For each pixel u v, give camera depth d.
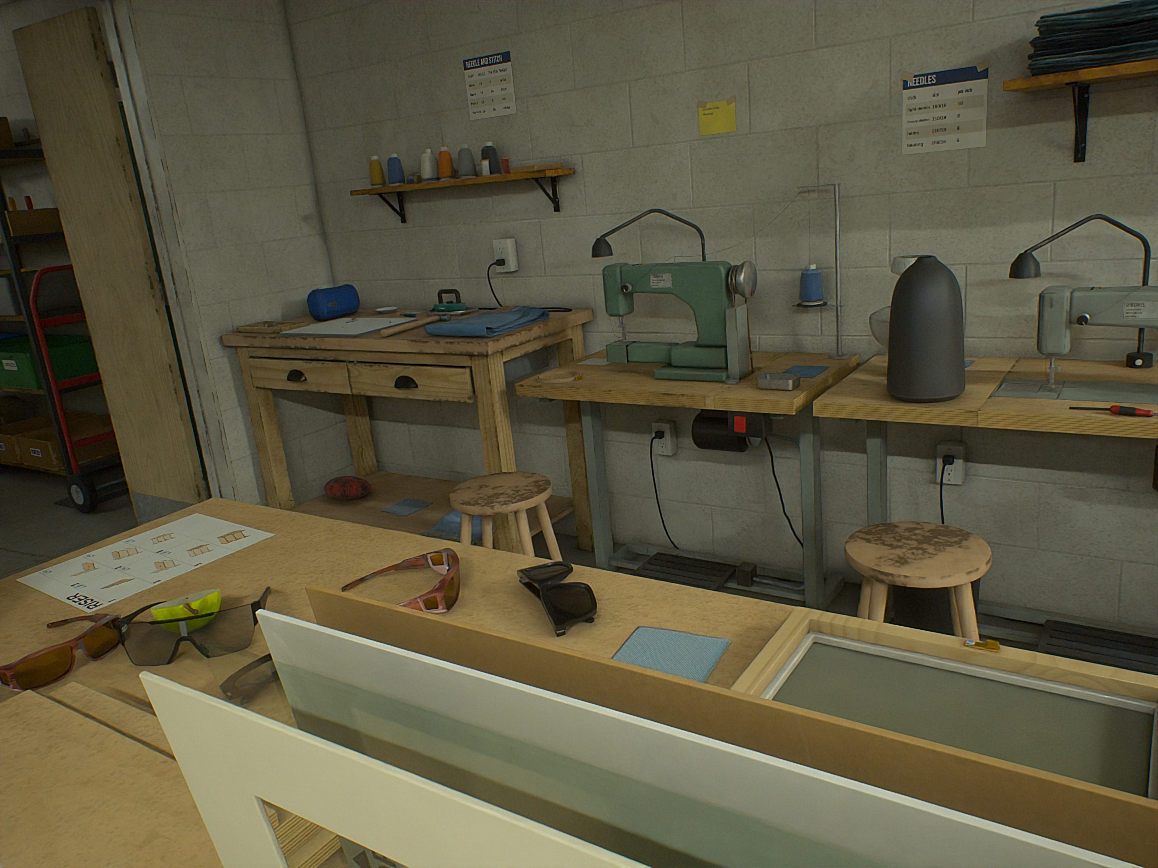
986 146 2.356
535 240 3.225
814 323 2.741
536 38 2.996
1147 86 2.141
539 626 0.948
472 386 2.837
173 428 3.647
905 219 2.515
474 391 2.846
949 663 0.790
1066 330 2.043
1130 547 2.435
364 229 3.678
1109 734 0.692
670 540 3.147
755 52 2.615
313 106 3.643
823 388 2.438
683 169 2.837
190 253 3.315
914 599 2.285
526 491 2.567
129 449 3.882
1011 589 2.639
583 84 2.947
